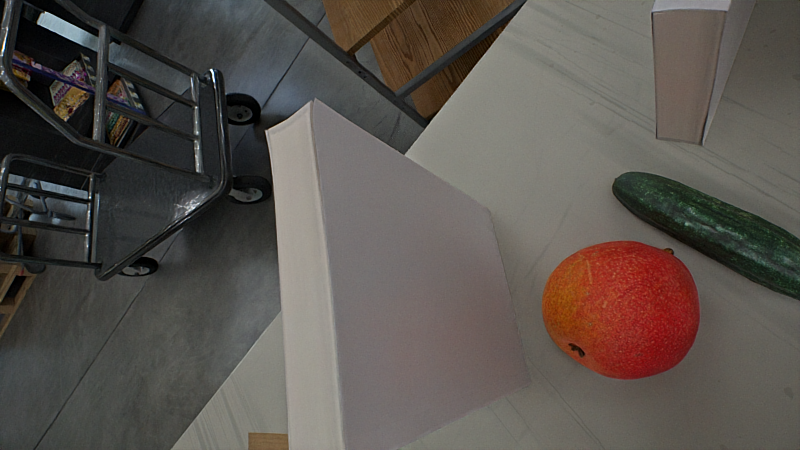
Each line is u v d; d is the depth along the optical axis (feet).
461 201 0.855
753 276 0.667
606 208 0.866
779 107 0.740
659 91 0.658
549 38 1.017
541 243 0.926
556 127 0.961
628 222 0.837
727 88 0.790
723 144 0.775
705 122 0.748
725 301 0.727
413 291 0.566
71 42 10.147
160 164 4.594
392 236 0.564
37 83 8.771
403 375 0.487
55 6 9.595
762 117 0.751
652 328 0.594
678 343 0.604
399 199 0.617
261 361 1.351
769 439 0.661
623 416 0.775
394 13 3.175
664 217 0.733
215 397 1.442
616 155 0.876
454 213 0.798
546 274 0.906
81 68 8.725
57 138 7.827
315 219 0.458
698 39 0.509
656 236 0.805
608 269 0.642
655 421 0.747
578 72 0.959
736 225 0.665
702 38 0.505
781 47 0.757
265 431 1.277
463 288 0.719
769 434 0.663
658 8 0.487
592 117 0.920
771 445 0.659
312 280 0.442
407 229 0.609
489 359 0.724
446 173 1.103
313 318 0.430
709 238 0.687
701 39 0.507
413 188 0.673
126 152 4.305
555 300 0.682
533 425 0.858
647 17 0.898
